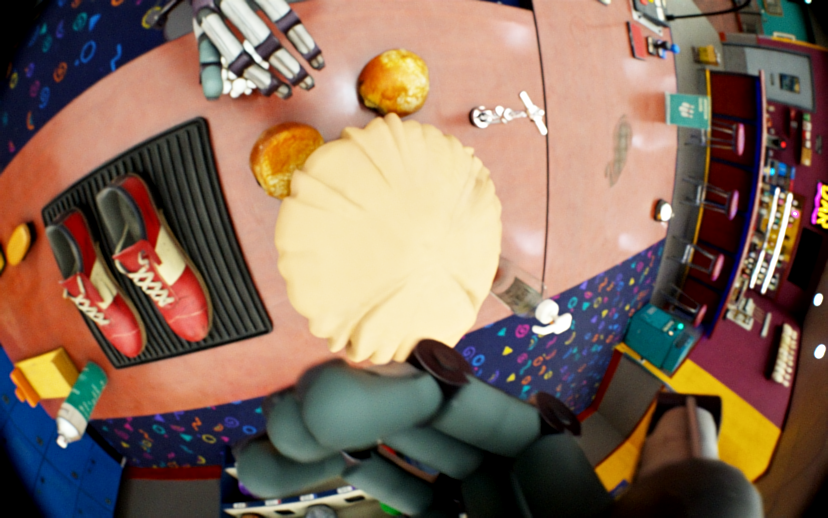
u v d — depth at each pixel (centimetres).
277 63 14.9
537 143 48.5
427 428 5.7
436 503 5.5
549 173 52.1
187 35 21.5
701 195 267.5
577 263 65.7
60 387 22.2
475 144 44.2
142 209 23.6
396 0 30.6
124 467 114.7
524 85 43.0
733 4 219.6
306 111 33.4
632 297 279.8
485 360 207.4
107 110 19.4
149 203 25.3
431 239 25.4
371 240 24.8
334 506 131.9
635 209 69.3
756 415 131.4
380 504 127.7
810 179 138.2
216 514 113.3
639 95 54.6
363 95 32.9
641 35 46.4
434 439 5.6
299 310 26.8
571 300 222.9
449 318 29.5
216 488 134.9
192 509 109.5
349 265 25.0
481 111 39.5
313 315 26.6
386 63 30.0
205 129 27.8
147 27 55.0
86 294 20.3
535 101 45.0
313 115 34.0
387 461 5.7
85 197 21.2
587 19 41.3
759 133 150.3
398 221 24.7
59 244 17.0
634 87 52.9
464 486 5.5
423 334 29.0
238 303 38.8
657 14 42.6
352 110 35.6
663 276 308.8
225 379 42.6
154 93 22.8
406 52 31.1
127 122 22.2
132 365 32.4
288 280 26.0
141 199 23.5
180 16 49.6
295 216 24.3
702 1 166.9
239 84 24.6
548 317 41.3
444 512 5.3
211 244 34.2
